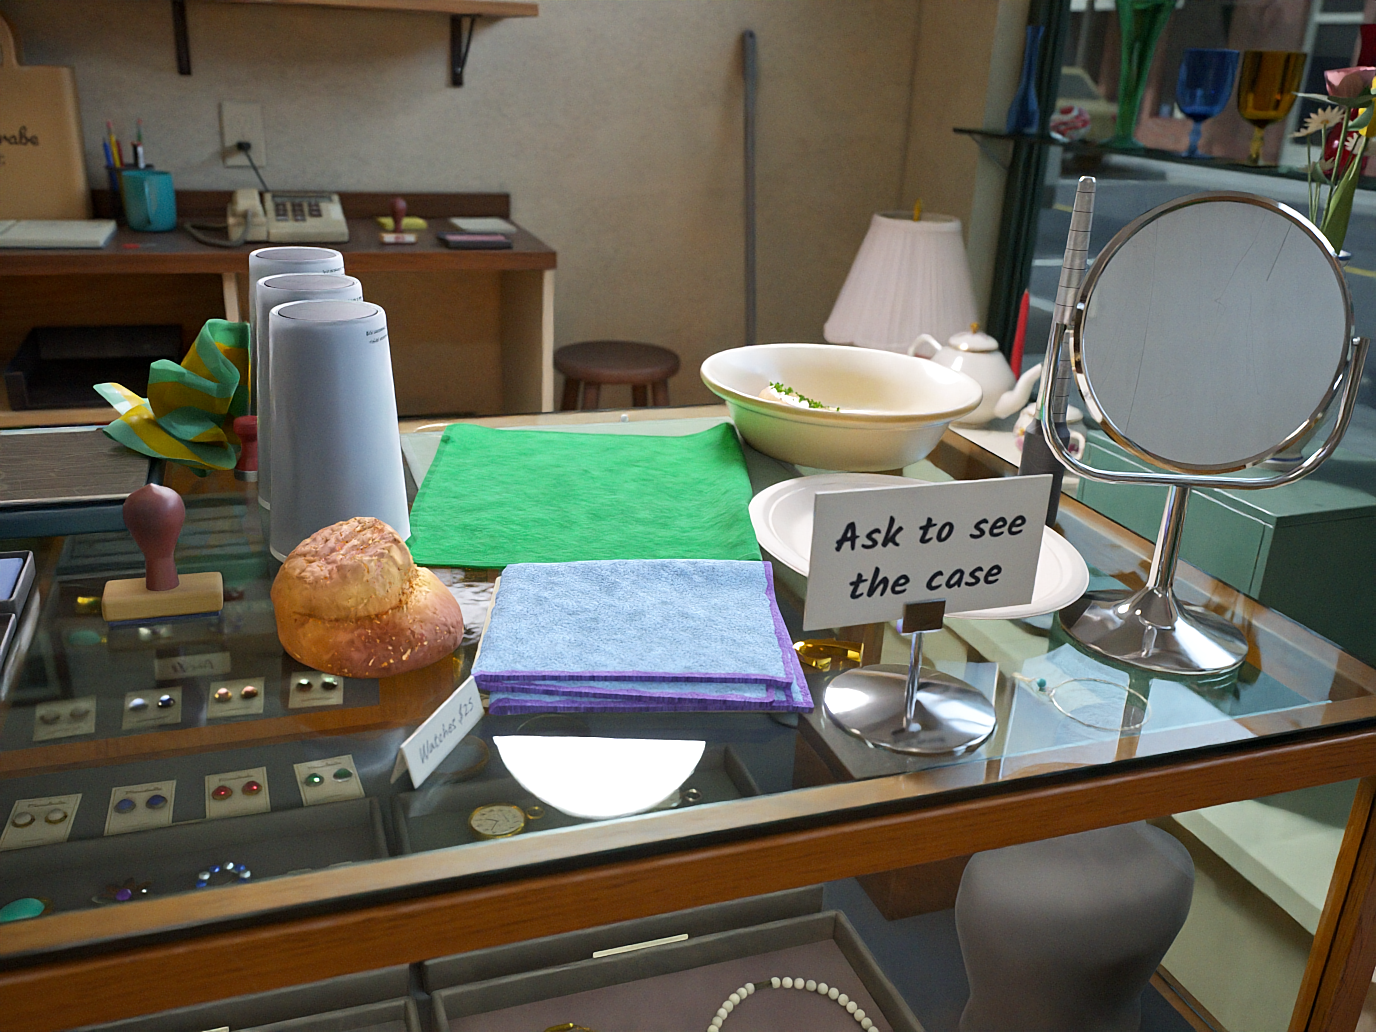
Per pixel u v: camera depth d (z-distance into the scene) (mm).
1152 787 598
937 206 2603
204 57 2185
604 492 897
